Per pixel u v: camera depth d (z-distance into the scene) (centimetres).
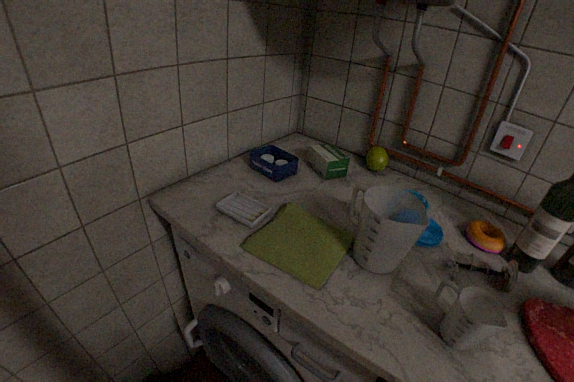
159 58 54.5
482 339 36.5
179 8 52.4
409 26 68.7
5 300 45.9
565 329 40.6
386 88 80.8
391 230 45.6
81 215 54.2
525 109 59.4
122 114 53.4
